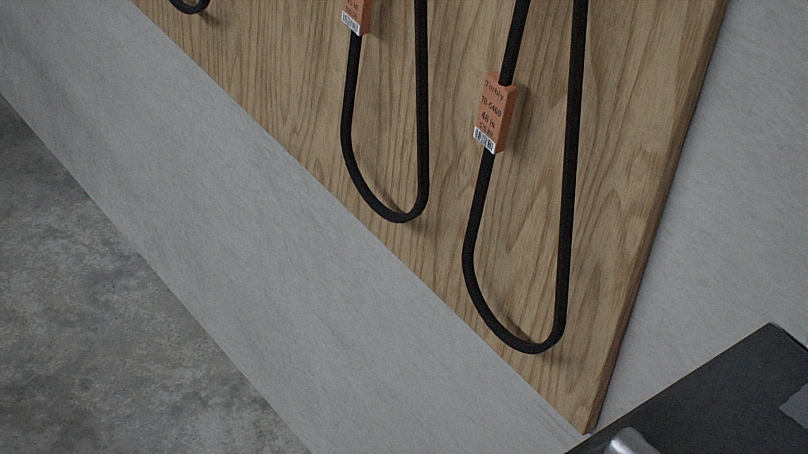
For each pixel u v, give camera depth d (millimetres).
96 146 2480
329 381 2046
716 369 1152
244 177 2012
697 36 1128
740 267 1225
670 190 1261
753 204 1181
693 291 1290
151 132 2239
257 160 1953
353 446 2067
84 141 2523
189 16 1902
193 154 2133
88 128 2478
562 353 1471
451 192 1527
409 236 1641
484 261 1526
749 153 1161
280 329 2120
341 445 2102
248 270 2133
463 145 1471
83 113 2469
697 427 1101
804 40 1066
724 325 1272
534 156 1375
